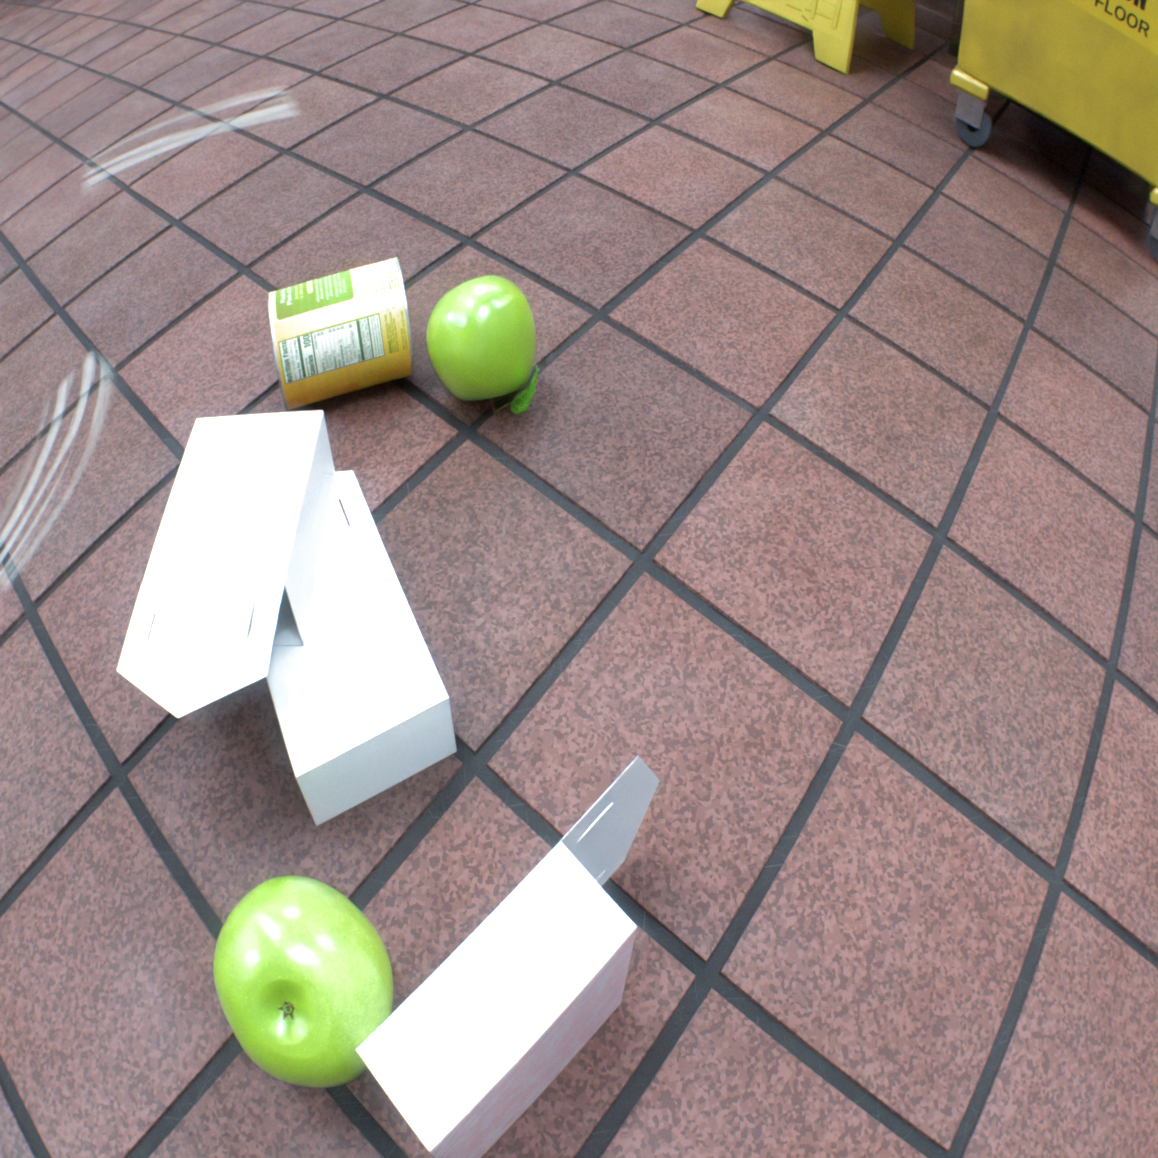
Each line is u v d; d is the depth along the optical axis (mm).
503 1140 334
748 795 437
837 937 390
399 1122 336
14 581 509
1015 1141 319
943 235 793
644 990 377
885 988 373
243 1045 301
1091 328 720
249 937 300
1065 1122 320
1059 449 607
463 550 529
